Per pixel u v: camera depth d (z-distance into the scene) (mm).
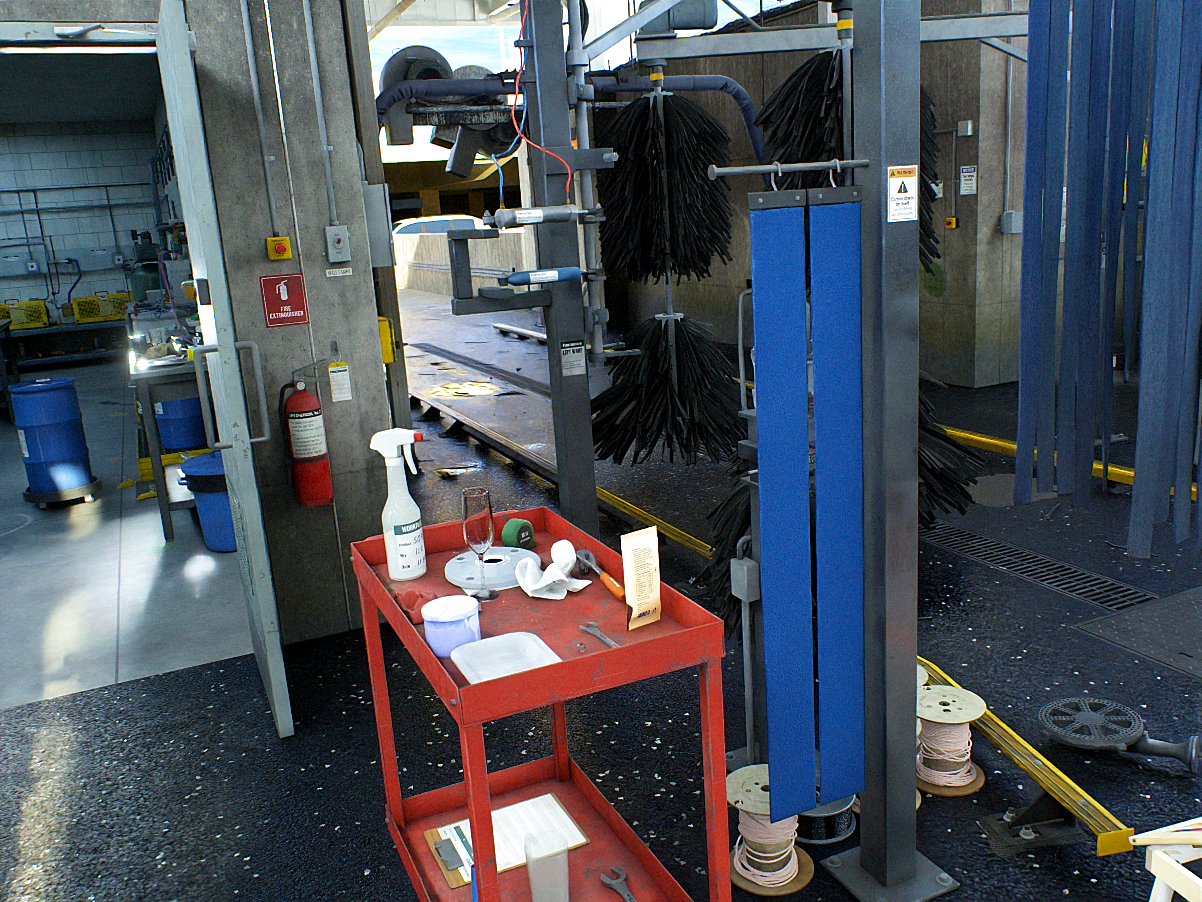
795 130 3964
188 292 2839
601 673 1580
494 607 1940
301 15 3443
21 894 2464
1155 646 3334
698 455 6240
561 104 3102
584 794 2427
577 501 3378
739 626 3160
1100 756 2729
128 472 6845
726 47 5321
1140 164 2442
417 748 3015
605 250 5612
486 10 15070
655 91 5380
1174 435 2183
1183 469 2233
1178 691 3038
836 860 2343
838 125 4020
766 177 8124
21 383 6050
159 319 8510
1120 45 2342
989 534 4494
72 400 6004
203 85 3360
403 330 14469
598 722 3094
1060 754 2751
